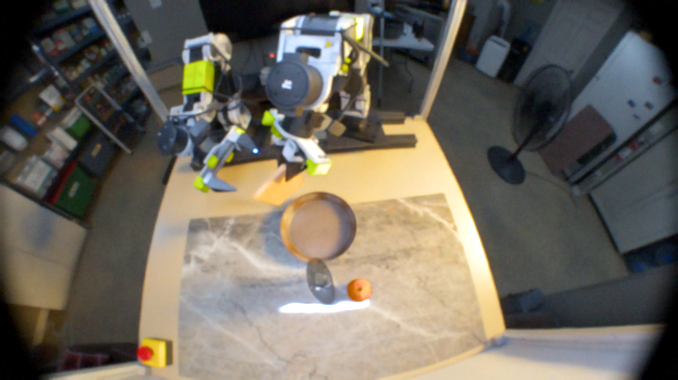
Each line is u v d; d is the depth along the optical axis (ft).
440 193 2.056
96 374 0.613
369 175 2.165
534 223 4.866
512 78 9.669
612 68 3.062
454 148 6.361
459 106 7.757
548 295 2.967
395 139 2.270
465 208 1.964
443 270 1.639
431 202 1.999
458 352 1.251
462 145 6.460
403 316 1.450
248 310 1.453
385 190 2.071
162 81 3.895
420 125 2.617
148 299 1.385
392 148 2.345
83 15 3.456
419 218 1.908
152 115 7.761
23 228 2.102
